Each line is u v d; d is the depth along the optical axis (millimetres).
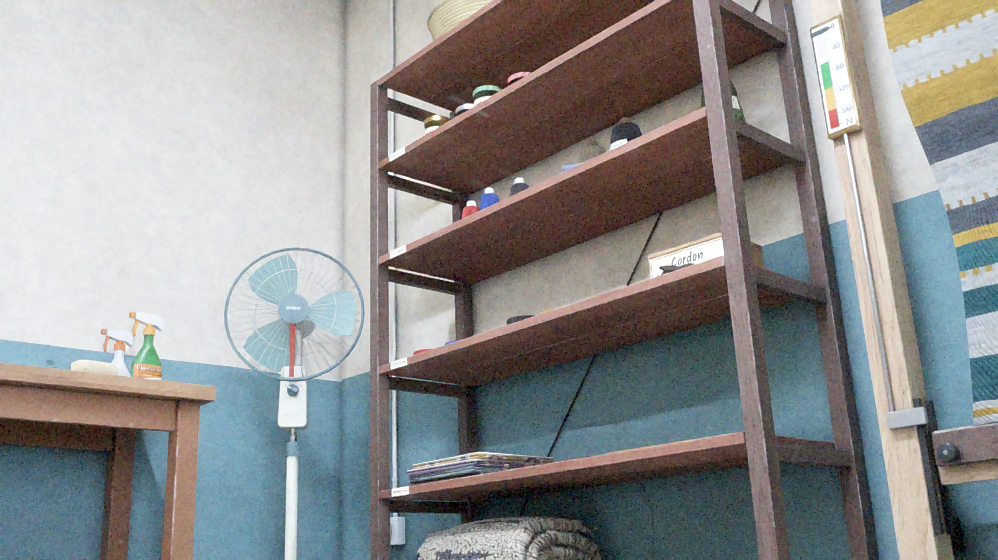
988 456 1598
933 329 1868
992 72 1700
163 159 3219
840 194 2076
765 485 1682
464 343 2391
